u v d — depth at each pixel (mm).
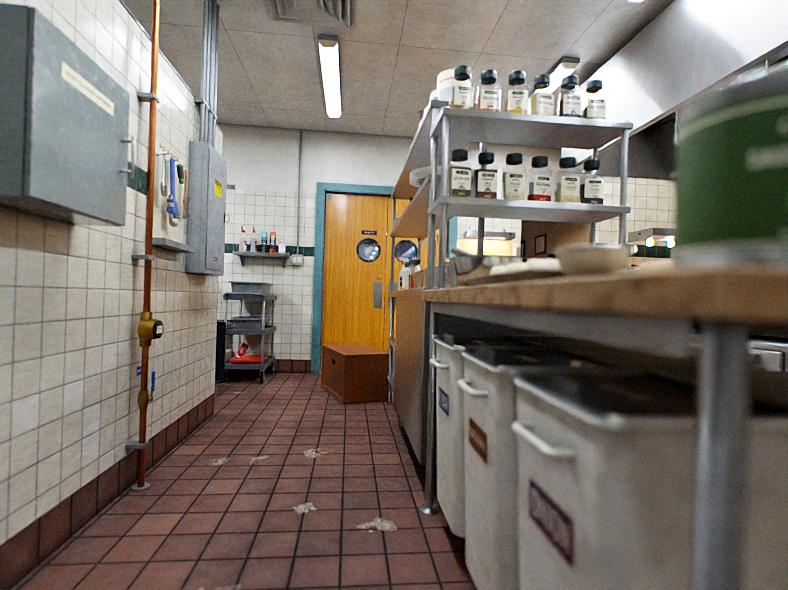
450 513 1370
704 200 427
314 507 1713
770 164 384
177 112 2226
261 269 4616
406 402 2266
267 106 4111
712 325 388
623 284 467
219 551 1403
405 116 4241
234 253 4393
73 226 1423
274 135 4630
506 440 929
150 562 1335
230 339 4578
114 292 1683
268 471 2048
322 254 4673
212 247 2522
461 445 1320
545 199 1645
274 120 4437
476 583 1089
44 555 1332
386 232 4812
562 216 1699
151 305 2001
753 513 552
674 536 541
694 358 1103
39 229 1268
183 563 1335
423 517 1661
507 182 1622
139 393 1826
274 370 4631
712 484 384
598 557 560
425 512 1692
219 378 3863
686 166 453
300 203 4659
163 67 2049
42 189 1050
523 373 857
